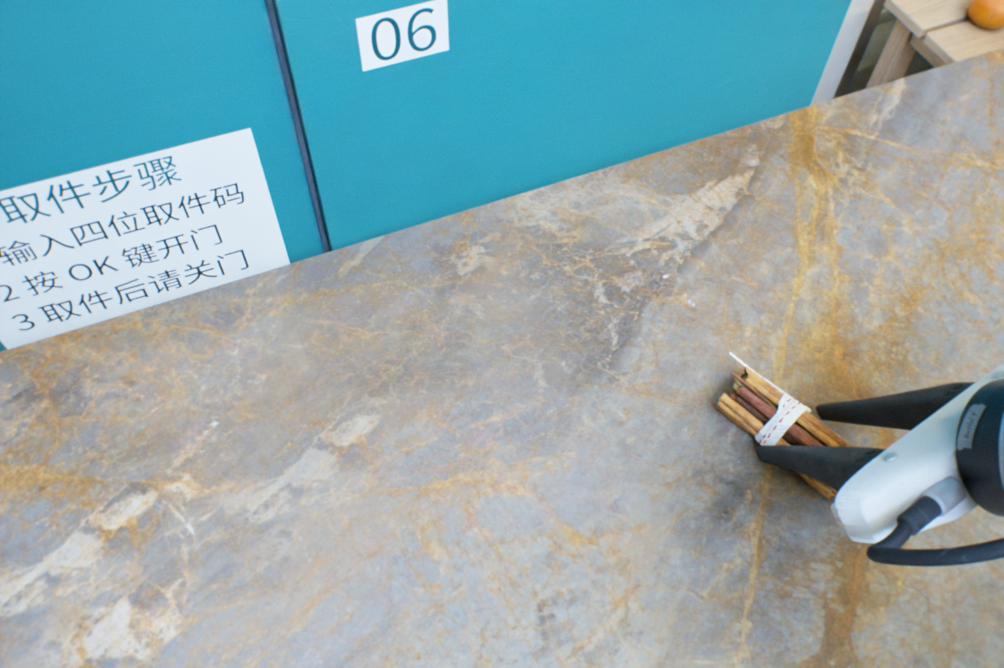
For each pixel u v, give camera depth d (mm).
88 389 486
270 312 516
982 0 1284
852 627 420
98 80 525
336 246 709
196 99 561
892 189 577
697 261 541
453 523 446
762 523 448
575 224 557
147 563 433
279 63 564
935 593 429
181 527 443
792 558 438
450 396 487
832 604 426
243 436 472
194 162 599
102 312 679
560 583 430
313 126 603
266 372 494
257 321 513
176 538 440
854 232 556
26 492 452
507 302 522
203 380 490
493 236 550
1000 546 269
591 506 452
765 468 465
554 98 671
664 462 466
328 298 522
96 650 410
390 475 460
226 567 432
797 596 428
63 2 480
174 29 517
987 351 508
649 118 732
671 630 418
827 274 537
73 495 452
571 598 426
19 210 576
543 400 486
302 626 417
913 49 1410
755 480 461
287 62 567
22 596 423
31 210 580
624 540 442
